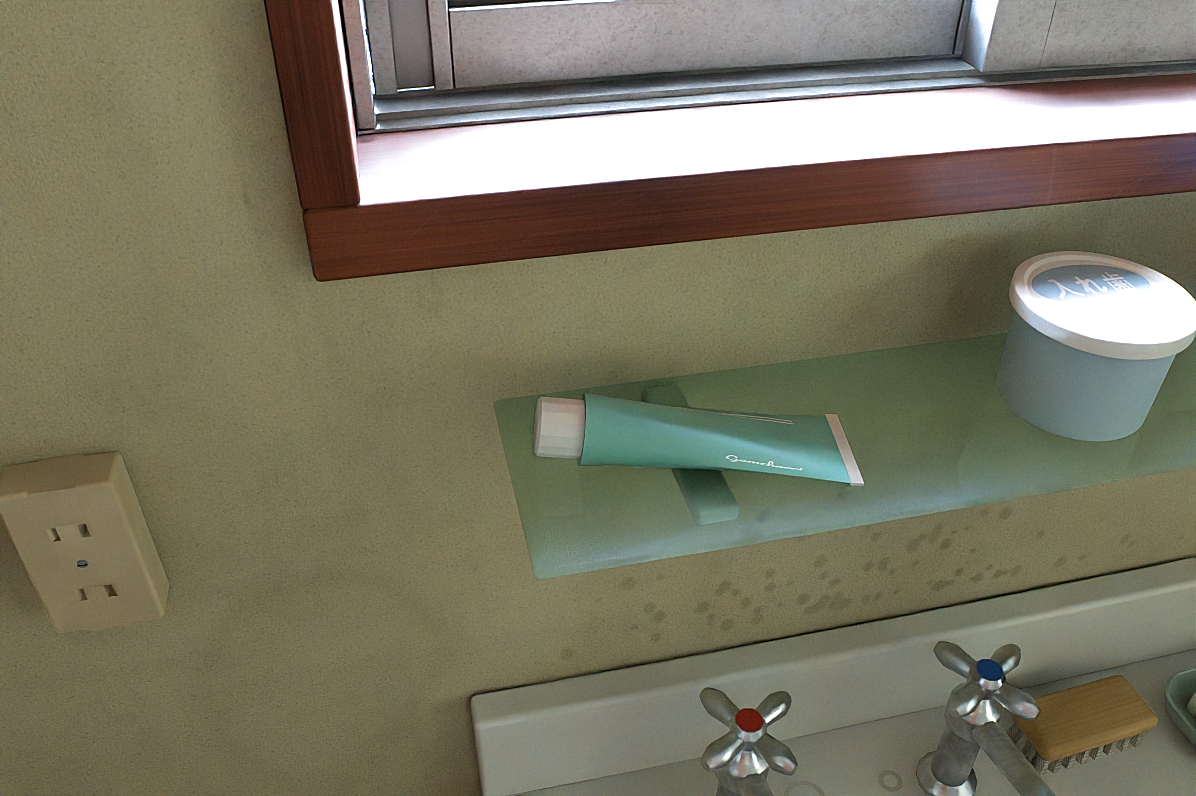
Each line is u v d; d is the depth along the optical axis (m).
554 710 0.630
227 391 0.470
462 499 0.543
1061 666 0.737
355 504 0.528
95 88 0.377
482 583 0.585
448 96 0.508
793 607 0.665
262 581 0.546
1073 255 0.498
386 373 0.484
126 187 0.402
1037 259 0.494
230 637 0.566
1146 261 0.551
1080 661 0.740
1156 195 0.524
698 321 0.507
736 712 0.591
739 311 0.509
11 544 0.494
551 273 0.471
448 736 0.666
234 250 0.429
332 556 0.547
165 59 0.376
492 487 0.542
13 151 0.383
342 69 0.378
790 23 0.521
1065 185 0.484
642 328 0.502
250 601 0.553
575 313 0.488
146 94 0.382
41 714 0.570
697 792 0.680
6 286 0.415
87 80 0.374
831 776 0.689
